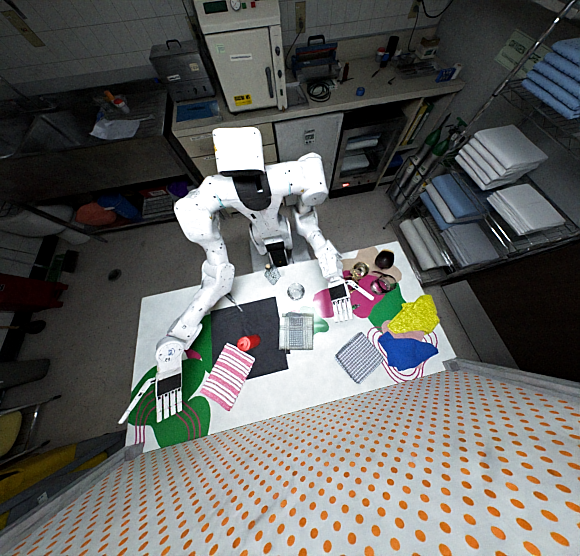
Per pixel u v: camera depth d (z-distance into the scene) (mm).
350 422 519
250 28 761
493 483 275
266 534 281
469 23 1073
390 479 321
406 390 625
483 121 1108
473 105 1141
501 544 210
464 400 492
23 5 861
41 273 1681
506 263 1119
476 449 338
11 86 1050
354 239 1763
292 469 398
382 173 1782
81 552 325
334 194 1906
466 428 394
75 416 1275
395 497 289
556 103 628
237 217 1904
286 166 499
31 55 994
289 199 1805
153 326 803
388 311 800
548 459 290
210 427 659
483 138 860
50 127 1195
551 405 400
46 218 1409
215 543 286
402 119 1312
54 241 1826
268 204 555
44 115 1163
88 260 1754
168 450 611
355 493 311
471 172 944
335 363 728
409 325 747
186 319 614
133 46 1041
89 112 1201
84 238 1821
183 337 610
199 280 1643
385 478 325
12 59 993
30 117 1162
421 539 231
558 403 401
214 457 510
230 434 617
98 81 1139
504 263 1128
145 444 646
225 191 488
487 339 1246
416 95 1144
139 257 1752
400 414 499
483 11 1001
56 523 408
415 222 1535
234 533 294
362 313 800
